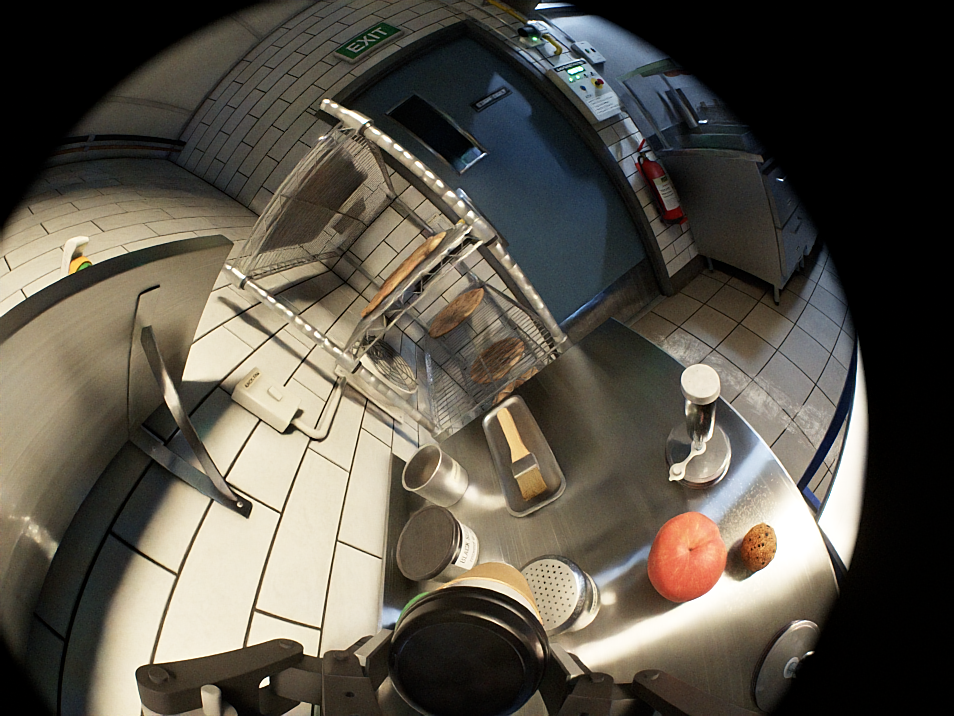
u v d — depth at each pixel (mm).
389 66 415
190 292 195
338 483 488
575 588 173
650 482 235
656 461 239
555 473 348
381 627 346
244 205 877
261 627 244
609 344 382
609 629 182
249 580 271
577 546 271
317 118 612
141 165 351
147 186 374
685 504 186
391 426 750
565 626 161
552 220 1002
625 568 209
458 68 434
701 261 837
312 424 524
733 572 103
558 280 1223
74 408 97
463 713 65
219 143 582
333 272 1189
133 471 217
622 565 214
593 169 743
